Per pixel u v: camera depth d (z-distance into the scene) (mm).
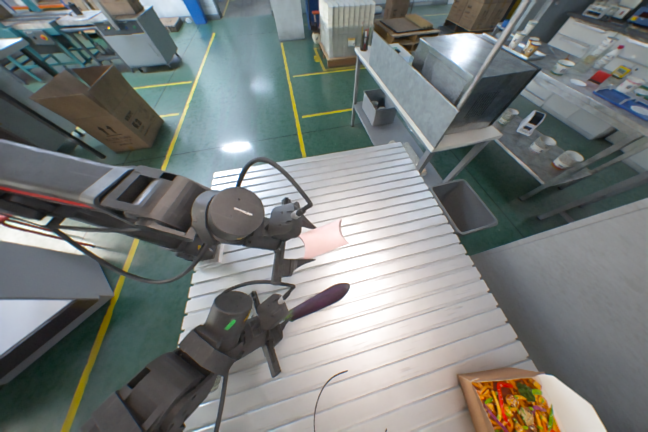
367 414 390
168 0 4189
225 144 2069
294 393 415
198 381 203
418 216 653
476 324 479
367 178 752
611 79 1295
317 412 396
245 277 538
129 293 1241
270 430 379
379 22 3400
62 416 933
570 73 1342
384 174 760
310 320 481
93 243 1430
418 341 459
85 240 1442
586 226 429
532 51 1437
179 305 1205
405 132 1739
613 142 2102
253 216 205
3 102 1575
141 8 2685
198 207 188
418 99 920
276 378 428
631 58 1780
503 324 487
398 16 3798
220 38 3909
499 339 462
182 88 2746
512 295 641
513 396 355
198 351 216
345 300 508
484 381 349
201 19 4371
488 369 431
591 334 459
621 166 1926
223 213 182
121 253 1389
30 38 2514
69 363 1044
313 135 2167
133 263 1349
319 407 395
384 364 443
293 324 476
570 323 496
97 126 1721
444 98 763
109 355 1064
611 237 395
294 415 388
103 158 1931
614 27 1792
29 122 1703
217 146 2050
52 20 2400
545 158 1631
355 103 1999
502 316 489
